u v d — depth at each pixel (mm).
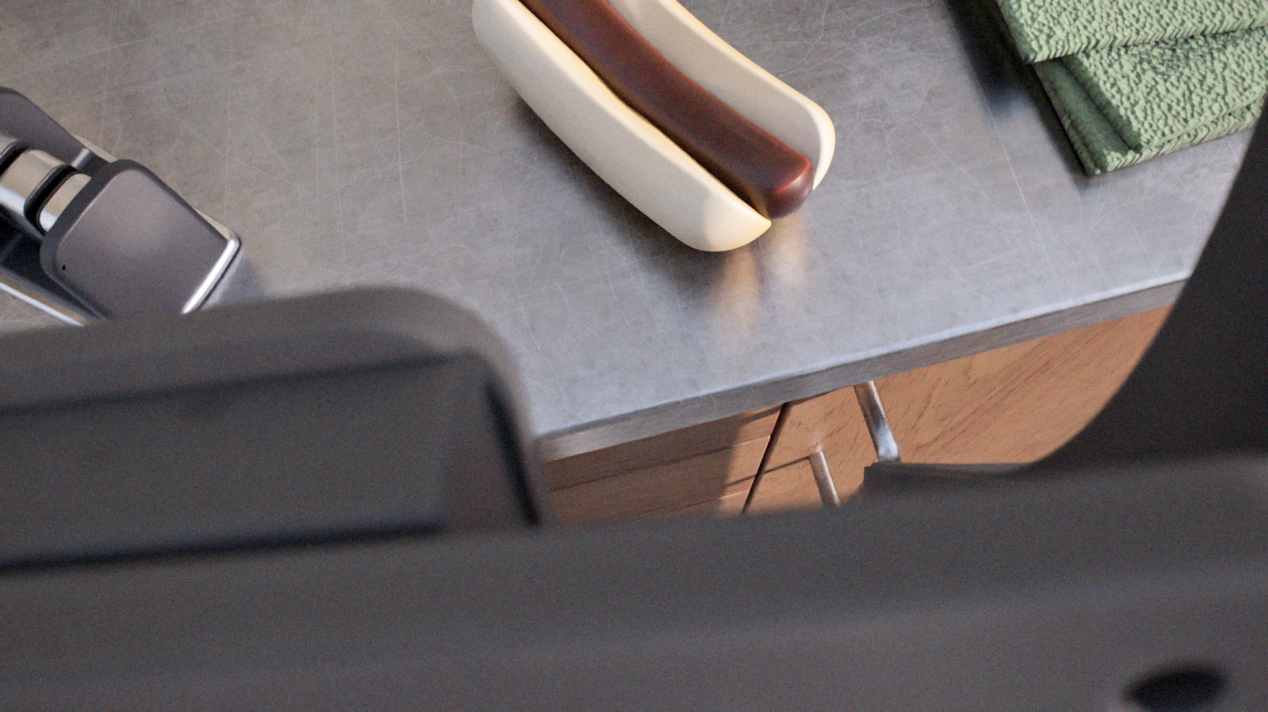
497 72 346
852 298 304
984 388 461
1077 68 316
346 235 323
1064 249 307
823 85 337
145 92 351
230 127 343
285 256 321
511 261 315
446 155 333
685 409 299
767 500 600
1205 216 309
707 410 306
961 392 456
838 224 315
